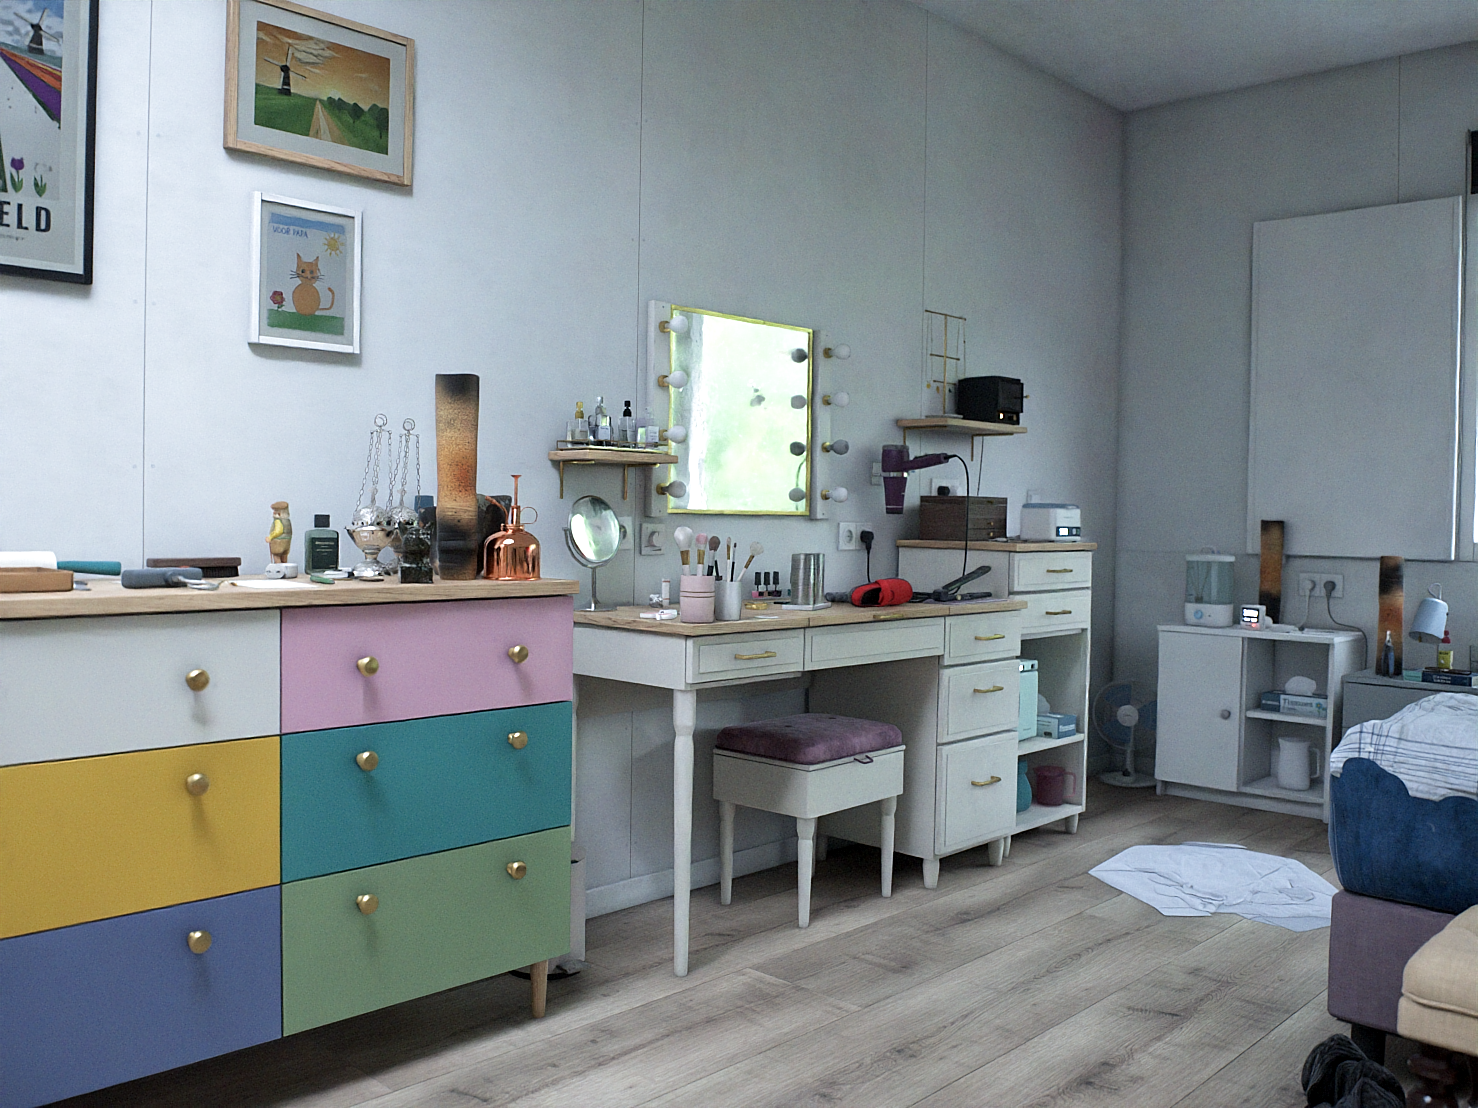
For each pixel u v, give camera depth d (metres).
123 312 2.250
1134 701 4.686
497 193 2.826
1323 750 4.404
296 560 2.509
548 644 2.389
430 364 2.717
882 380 3.863
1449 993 1.698
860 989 2.640
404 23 2.639
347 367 2.576
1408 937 2.106
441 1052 2.289
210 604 1.904
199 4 2.325
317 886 2.059
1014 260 4.384
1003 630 3.505
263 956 1.993
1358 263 4.298
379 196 2.614
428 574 2.228
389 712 2.147
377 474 2.426
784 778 3.044
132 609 1.820
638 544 3.167
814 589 3.097
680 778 2.678
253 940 1.981
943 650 3.302
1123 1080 2.213
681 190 3.233
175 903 1.889
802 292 3.584
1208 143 4.701
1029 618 3.699
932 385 4.053
